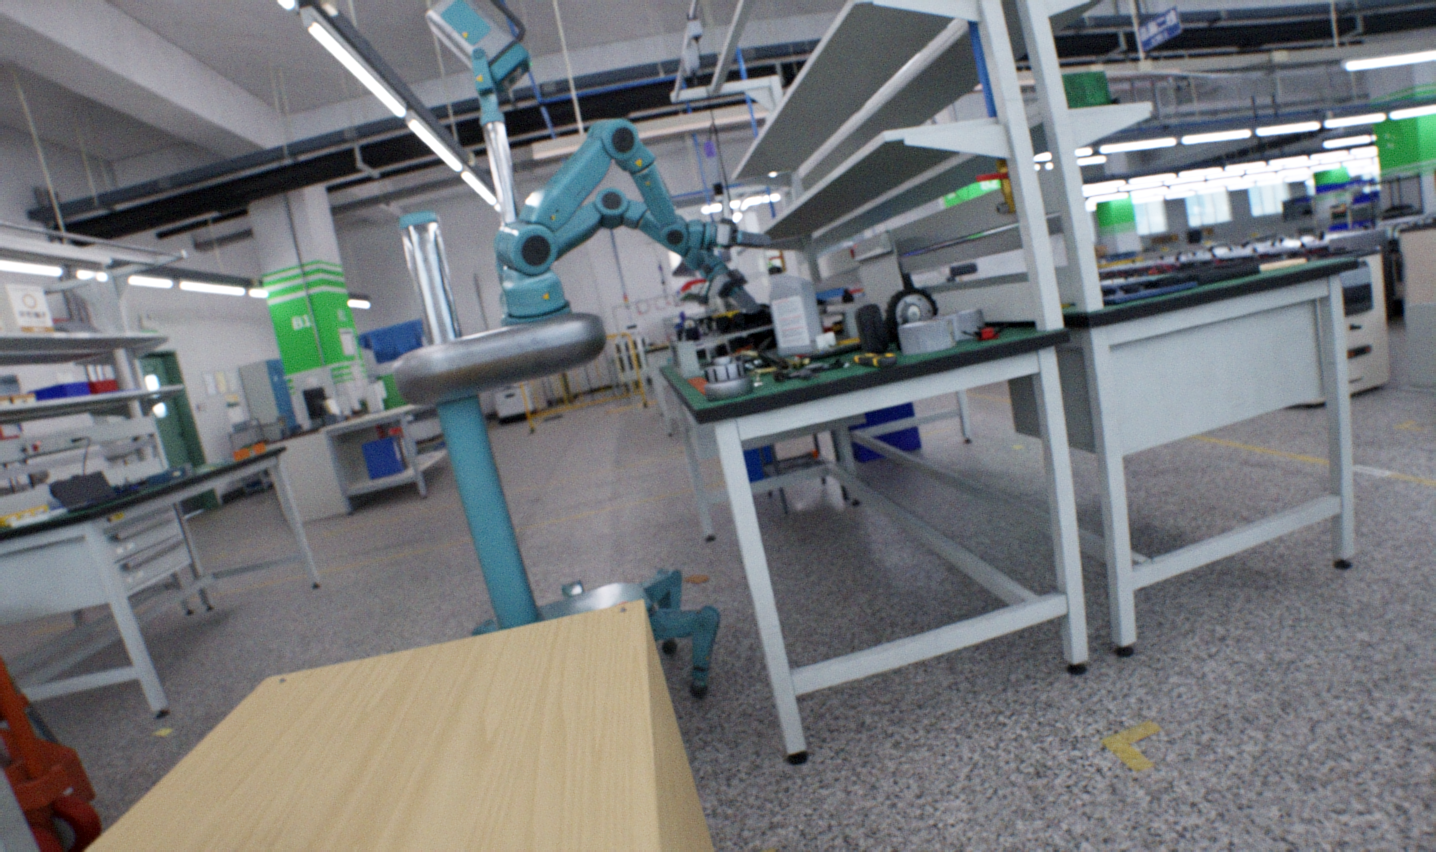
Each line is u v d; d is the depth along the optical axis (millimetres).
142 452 3320
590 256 12529
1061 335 1374
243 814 623
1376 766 1008
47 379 5874
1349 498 1590
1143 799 1093
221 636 2968
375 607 3034
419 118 3865
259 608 3330
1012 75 1306
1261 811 990
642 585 2018
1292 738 1123
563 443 7346
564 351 1526
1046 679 1532
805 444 4765
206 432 8356
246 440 9311
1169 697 1343
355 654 2499
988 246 1536
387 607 3005
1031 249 1361
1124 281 1853
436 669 921
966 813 1178
